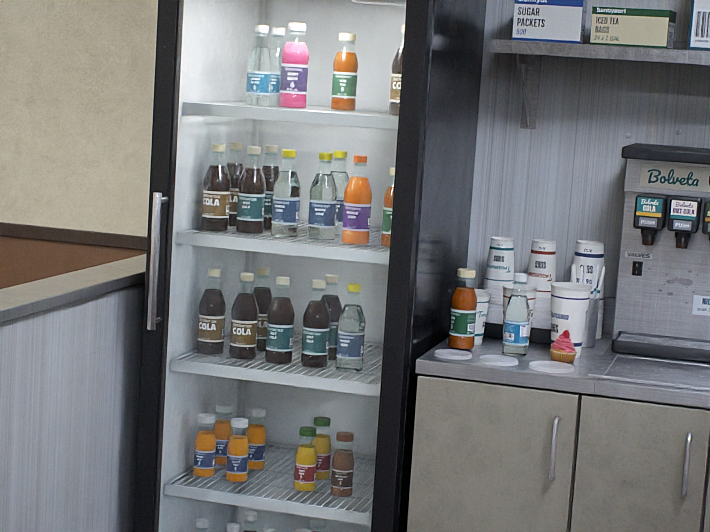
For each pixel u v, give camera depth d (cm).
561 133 411.0
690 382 346.7
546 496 351.4
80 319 354.5
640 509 345.5
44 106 454.0
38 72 453.3
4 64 456.2
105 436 374.6
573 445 348.3
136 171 447.8
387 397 358.2
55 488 350.4
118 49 445.1
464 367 353.6
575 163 410.8
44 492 345.2
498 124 415.6
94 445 368.8
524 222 416.6
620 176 407.8
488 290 407.3
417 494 360.3
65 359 348.9
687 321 387.2
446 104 373.2
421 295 367.2
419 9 345.7
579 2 385.5
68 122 452.3
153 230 364.0
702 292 385.3
